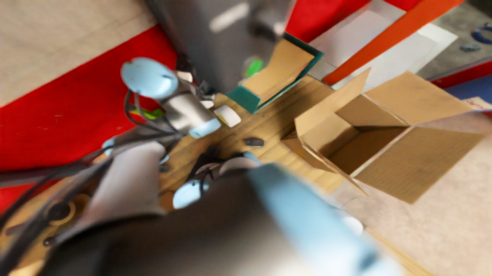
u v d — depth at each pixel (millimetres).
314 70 662
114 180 112
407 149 330
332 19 854
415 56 682
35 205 465
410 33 345
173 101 180
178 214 63
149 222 88
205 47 95
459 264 1129
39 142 316
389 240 1170
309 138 515
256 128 531
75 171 438
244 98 420
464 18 1765
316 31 855
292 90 570
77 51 224
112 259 53
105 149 153
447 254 1146
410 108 352
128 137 171
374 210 1226
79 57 232
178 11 79
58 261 62
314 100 559
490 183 1281
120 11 217
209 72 133
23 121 260
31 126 276
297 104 555
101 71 272
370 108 415
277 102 557
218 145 515
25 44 185
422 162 295
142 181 118
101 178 144
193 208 61
